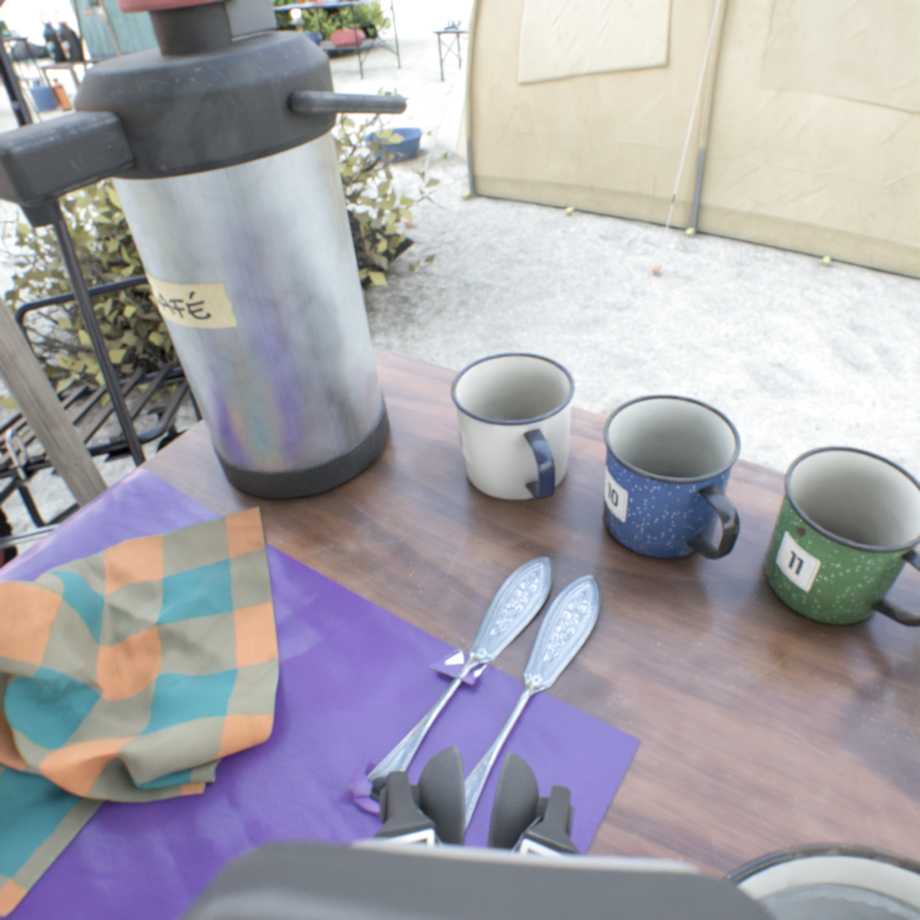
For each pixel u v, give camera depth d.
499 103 2.792
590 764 0.340
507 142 2.874
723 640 0.395
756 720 0.352
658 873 0.052
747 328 2.040
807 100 2.153
